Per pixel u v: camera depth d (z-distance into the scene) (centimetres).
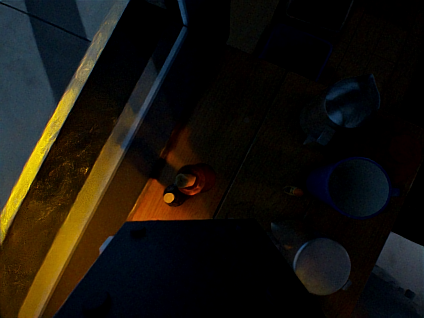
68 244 39.3
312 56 96.3
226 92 41.3
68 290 38.5
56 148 46.1
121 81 45.9
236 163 39.9
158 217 40.5
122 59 46.3
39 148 46.5
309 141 37.1
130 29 46.7
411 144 32.1
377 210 27.6
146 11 46.7
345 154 38.1
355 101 34.2
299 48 95.7
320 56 93.0
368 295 44.5
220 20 35.0
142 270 6.0
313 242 28.0
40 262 44.2
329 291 28.0
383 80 126.4
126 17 47.1
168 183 40.9
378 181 29.1
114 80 46.1
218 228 8.6
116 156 39.8
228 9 36.1
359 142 35.5
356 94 33.1
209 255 6.7
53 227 44.6
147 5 46.8
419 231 117.4
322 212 37.6
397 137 32.4
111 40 47.0
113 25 47.2
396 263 51.1
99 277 5.7
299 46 94.6
